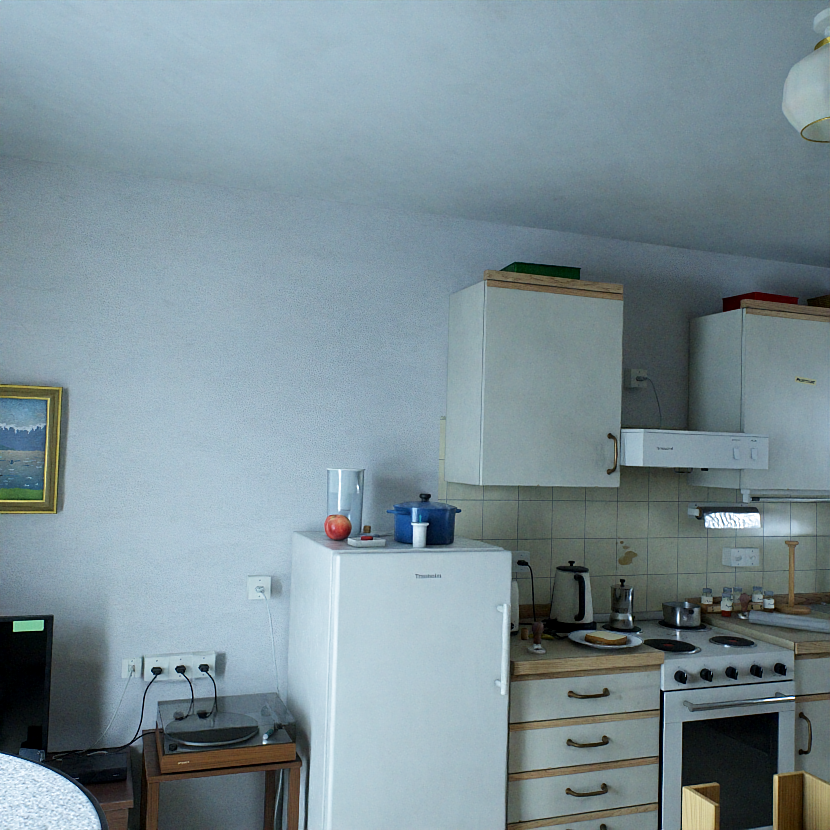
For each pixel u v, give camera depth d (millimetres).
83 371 2663
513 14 1667
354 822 2293
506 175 2640
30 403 2593
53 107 2206
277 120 2248
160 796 2708
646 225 3164
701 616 3340
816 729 2922
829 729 2943
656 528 3404
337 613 2294
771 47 1770
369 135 2336
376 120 2228
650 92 2006
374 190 2834
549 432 2869
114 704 2667
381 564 2341
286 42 1812
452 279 3120
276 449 2871
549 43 1781
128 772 2452
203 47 1846
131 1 1662
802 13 1631
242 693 2808
